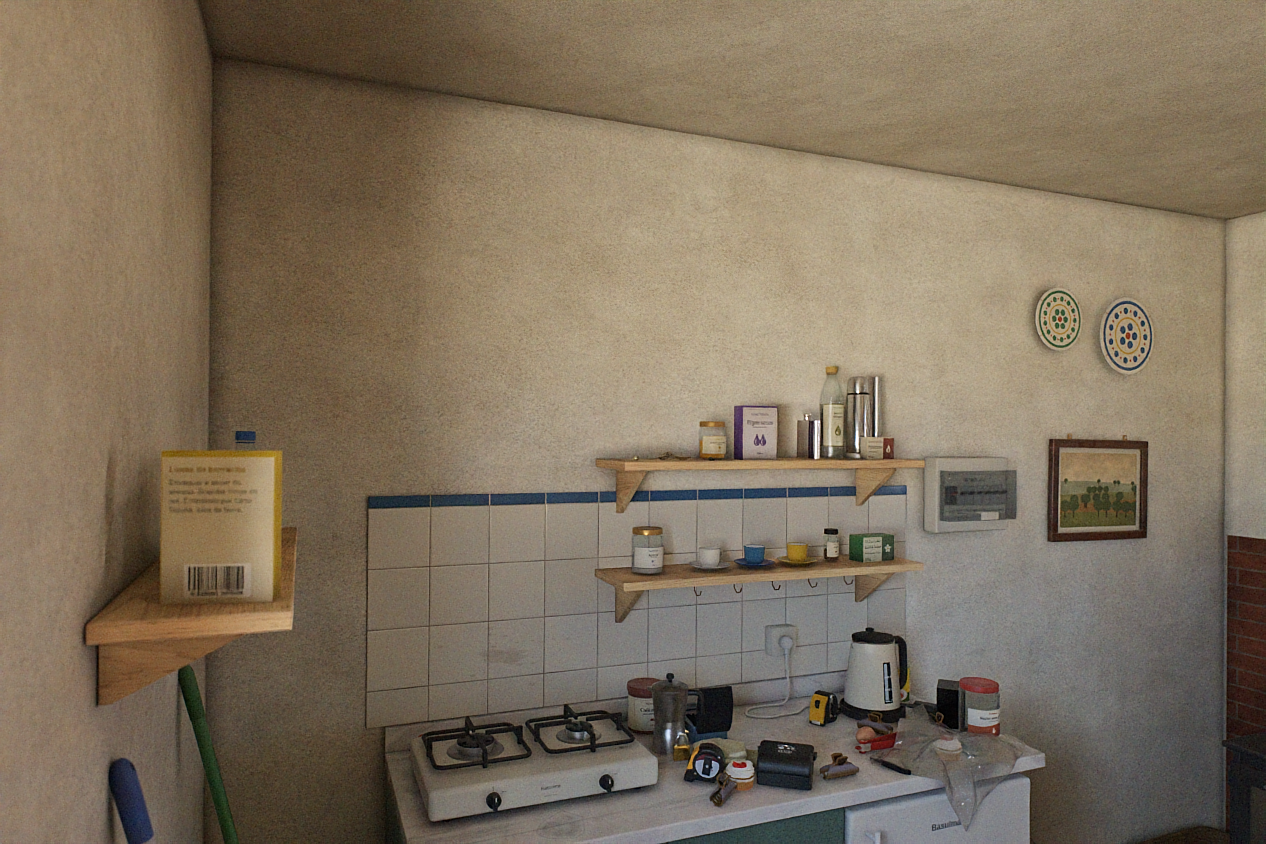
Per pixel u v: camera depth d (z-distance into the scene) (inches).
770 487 96.01
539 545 85.29
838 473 99.63
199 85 64.79
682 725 79.71
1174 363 122.46
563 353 86.46
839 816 72.17
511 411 84.34
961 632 106.90
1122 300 116.66
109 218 35.55
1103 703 116.75
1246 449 123.92
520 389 84.70
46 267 26.97
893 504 102.56
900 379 103.19
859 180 100.83
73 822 30.94
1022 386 110.96
